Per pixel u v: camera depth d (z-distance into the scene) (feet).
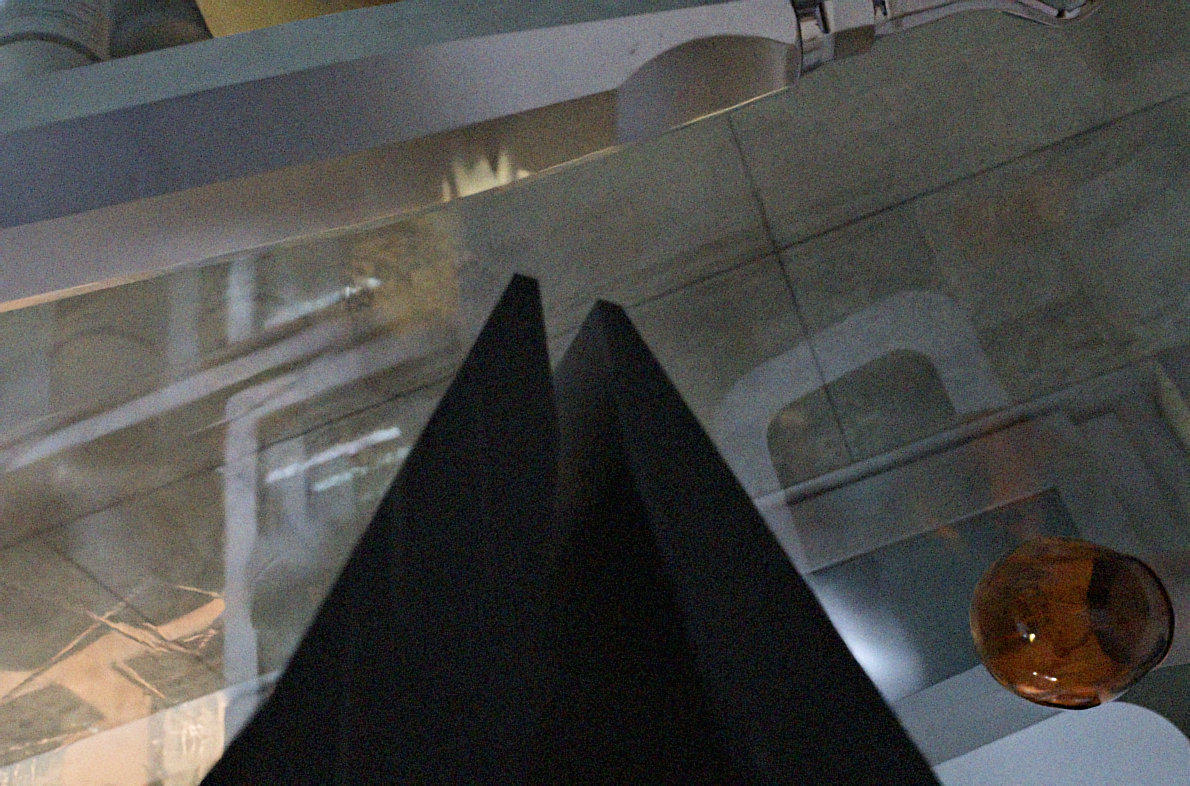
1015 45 4.179
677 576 0.201
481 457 0.204
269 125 0.307
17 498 4.923
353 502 5.287
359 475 5.170
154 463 4.913
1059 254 4.935
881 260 4.792
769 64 0.332
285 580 5.593
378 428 4.987
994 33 4.130
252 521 5.264
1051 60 4.249
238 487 5.097
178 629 5.719
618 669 0.214
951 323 5.119
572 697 0.227
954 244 4.797
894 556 5.486
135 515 5.112
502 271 4.508
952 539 5.442
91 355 4.462
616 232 4.467
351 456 5.079
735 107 0.342
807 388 5.258
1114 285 5.121
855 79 4.167
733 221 4.524
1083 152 4.572
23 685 5.827
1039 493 5.413
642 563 0.212
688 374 5.069
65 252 0.311
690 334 4.905
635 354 0.250
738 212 4.497
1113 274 5.073
